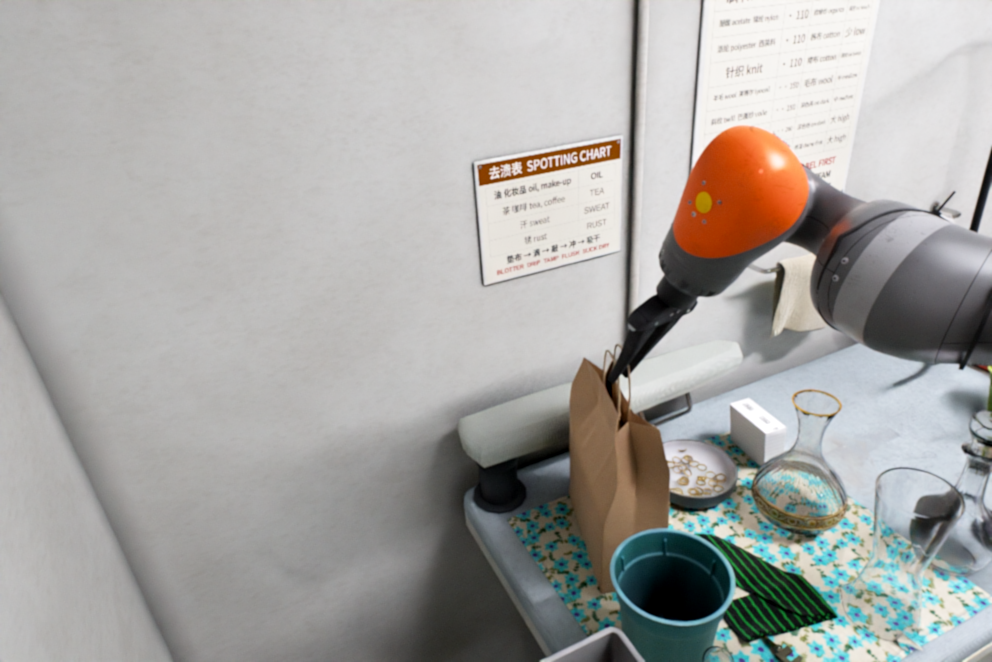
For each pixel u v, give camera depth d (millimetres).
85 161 846
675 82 1182
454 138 1046
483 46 1007
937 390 1484
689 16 1139
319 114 945
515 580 1110
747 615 1003
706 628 842
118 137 851
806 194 735
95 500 1019
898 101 1450
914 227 597
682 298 846
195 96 869
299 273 1027
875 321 605
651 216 1283
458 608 1505
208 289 977
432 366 1205
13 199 830
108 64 815
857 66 1344
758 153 694
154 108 855
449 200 1086
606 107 1142
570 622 1019
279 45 887
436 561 1413
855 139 1441
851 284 615
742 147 703
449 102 1019
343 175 995
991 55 1521
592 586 1074
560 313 1283
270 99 910
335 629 1367
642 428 956
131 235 904
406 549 1362
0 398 761
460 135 1049
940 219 608
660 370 1314
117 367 967
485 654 1617
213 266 967
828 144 1399
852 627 979
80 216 869
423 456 1281
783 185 697
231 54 868
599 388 1091
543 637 1042
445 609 1488
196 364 1015
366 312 1104
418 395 1218
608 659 457
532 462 1417
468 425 1198
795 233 795
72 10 779
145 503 1072
